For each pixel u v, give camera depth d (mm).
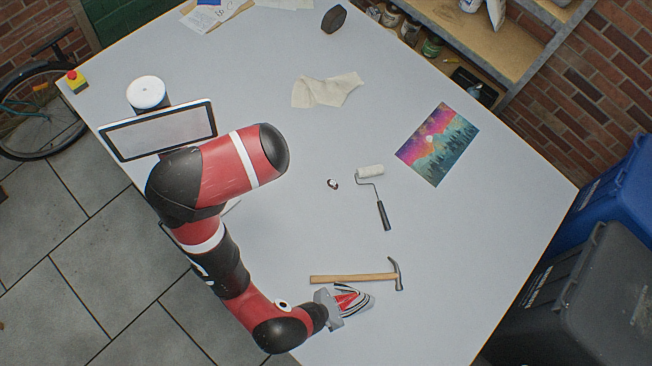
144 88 751
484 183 1486
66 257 1869
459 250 1356
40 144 2107
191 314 1851
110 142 810
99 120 1386
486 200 1455
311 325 865
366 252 1310
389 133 1523
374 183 1423
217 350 1798
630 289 1131
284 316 823
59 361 1655
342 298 1039
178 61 1543
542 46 1692
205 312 1865
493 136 1589
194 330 1822
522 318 1396
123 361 1709
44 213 1945
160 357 1745
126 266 1901
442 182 1462
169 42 1580
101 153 2138
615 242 1205
